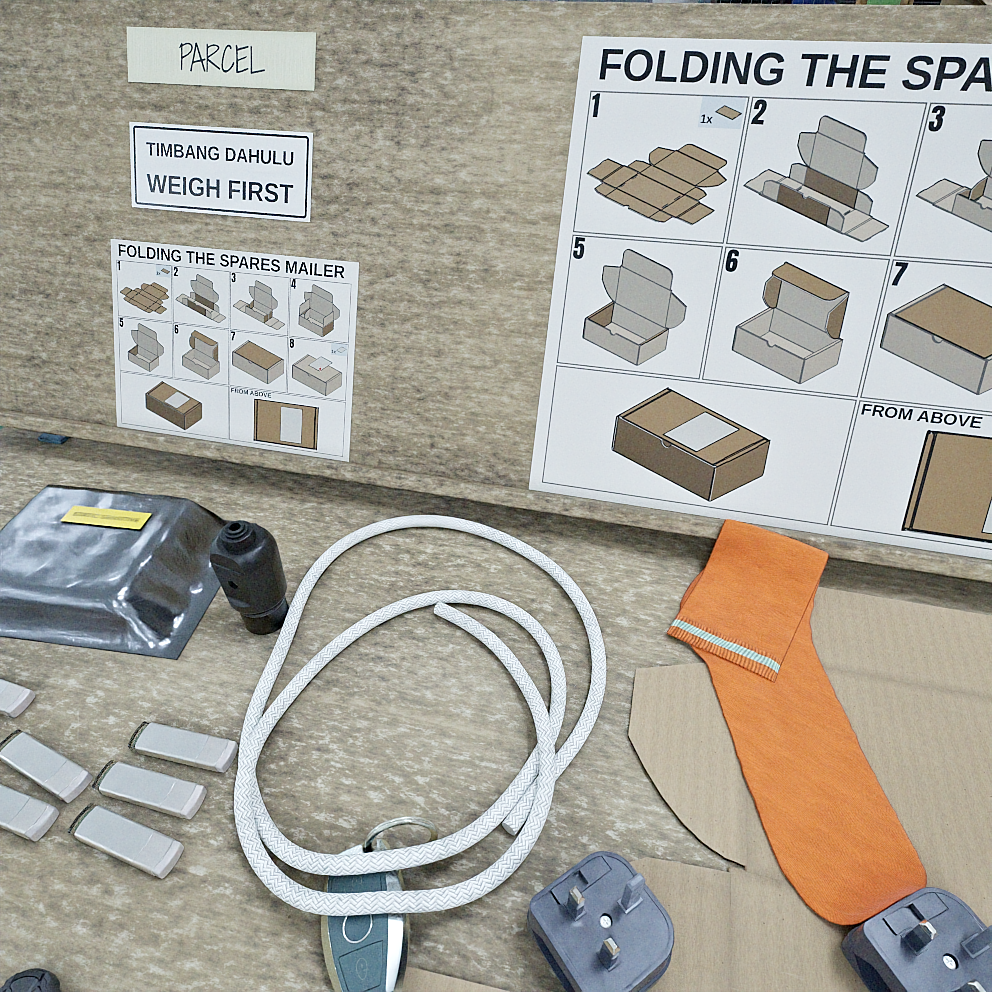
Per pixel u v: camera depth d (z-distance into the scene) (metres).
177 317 0.561
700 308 0.472
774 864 0.350
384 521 0.530
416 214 0.501
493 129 0.477
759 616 0.458
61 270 0.576
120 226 0.555
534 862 0.355
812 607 0.467
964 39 0.409
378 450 0.548
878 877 0.341
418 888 0.347
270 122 0.510
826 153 0.436
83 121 0.543
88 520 0.496
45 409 0.609
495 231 0.492
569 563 0.506
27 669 0.447
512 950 0.326
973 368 0.444
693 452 0.494
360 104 0.493
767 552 0.472
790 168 0.442
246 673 0.441
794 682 0.424
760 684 0.423
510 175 0.481
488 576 0.498
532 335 0.502
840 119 0.431
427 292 0.512
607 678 0.434
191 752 0.394
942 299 0.440
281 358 0.549
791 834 0.358
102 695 0.432
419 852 0.333
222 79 0.511
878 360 0.455
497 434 0.524
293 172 0.514
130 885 0.350
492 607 0.471
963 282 0.435
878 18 0.416
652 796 0.379
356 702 0.425
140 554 0.471
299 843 0.364
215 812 0.377
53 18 0.530
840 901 0.334
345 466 0.541
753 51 0.433
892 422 0.461
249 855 0.346
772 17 0.428
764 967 0.317
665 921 0.306
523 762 0.394
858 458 0.471
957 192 0.426
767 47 0.431
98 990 0.318
